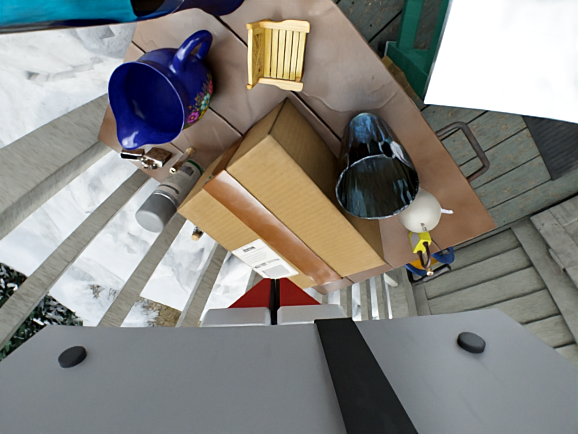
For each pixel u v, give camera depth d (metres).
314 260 0.388
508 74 0.312
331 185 0.333
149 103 0.339
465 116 0.782
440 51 0.314
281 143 0.275
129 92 0.302
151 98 0.343
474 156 0.864
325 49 0.308
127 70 0.268
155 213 0.357
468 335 0.057
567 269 0.757
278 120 0.295
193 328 0.067
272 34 0.306
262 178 0.302
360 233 0.341
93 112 0.511
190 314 0.479
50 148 0.417
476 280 1.044
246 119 0.391
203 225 0.382
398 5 0.627
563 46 0.272
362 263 0.375
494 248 1.059
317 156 0.339
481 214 0.427
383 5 0.635
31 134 0.404
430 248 0.505
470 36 0.295
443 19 0.307
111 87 0.267
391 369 0.051
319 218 0.329
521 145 0.800
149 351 0.059
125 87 0.288
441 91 0.347
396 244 0.515
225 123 0.402
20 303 0.317
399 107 0.338
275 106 0.369
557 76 0.297
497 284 0.962
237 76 0.349
